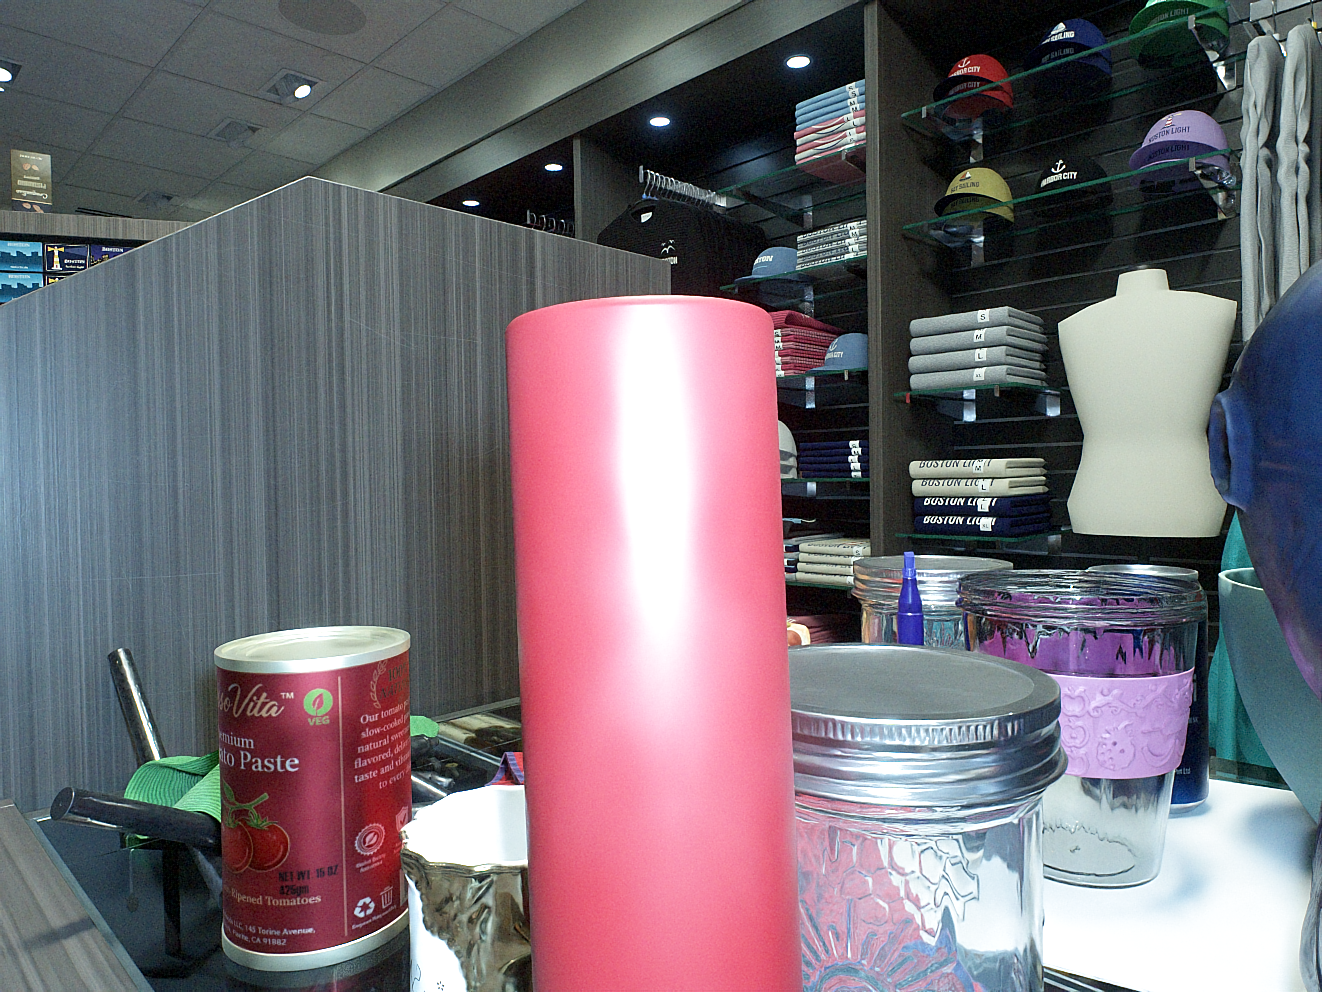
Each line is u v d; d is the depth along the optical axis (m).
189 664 0.555
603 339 0.148
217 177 4.751
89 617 0.516
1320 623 0.169
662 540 0.148
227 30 3.215
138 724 0.492
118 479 0.527
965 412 2.520
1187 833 0.412
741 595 0.154
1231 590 0.390
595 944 0.152
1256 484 0.185
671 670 0.148
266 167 4.614
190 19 3.134
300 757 0.310
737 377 0.154
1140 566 0.478
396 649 0.335
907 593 0.440
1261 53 1.616
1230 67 2.058
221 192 4.998
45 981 0.306
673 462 0.148
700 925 0.149
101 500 0.520
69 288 0.509
